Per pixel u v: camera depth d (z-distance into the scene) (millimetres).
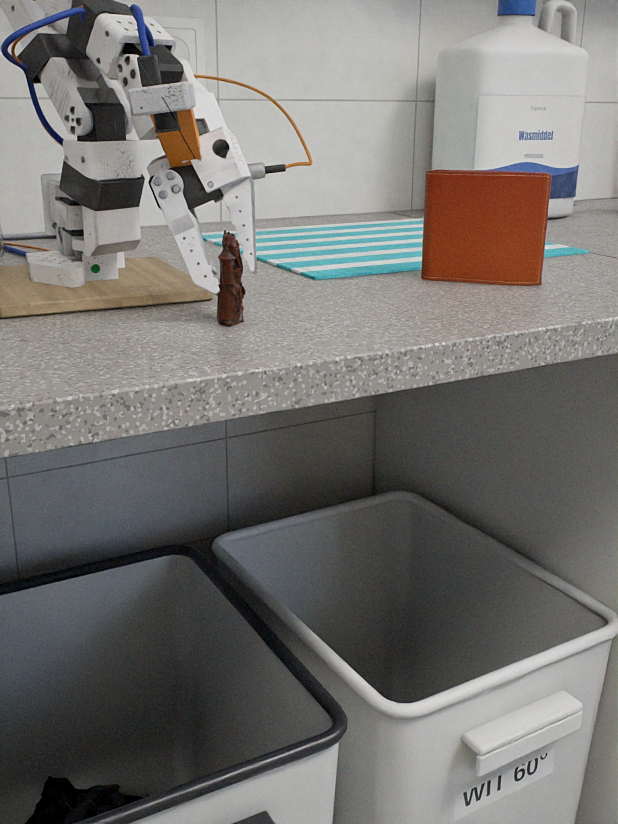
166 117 565
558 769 999
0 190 1027
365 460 1406
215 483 1285
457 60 1147
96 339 607
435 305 715
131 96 551
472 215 782
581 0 1342
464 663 1225
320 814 826
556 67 1152
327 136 1206
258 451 1304
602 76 1406
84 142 673
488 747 868
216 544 1126
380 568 1305
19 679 1069
